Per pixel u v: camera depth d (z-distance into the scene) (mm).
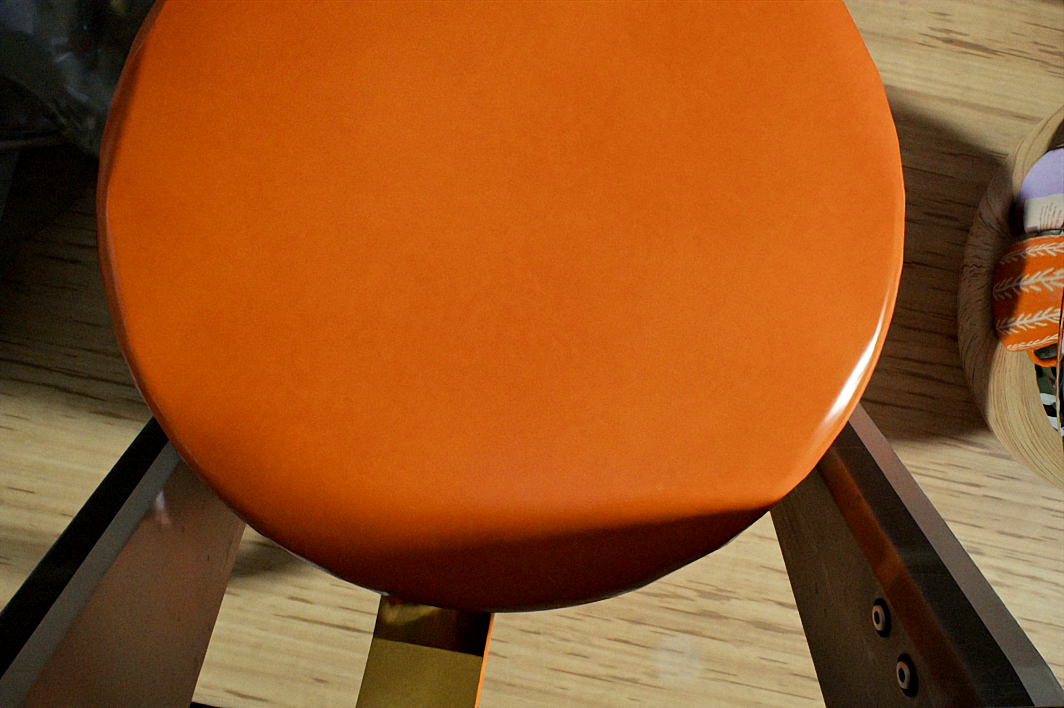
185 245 92
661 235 94
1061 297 138
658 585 194
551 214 93
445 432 92
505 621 192
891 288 96
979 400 164
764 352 94
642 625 193
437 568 92
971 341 159
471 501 92
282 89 94
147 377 92
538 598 92
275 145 93
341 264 92
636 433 92
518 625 192
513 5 95
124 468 99
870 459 101
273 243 92
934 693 73
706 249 94
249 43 94
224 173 93
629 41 95
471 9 95
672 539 93
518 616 192
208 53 94
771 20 97
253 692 189
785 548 116
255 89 94
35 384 192
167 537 97
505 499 92
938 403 199
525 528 92
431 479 91
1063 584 197
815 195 95
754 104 95
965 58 205
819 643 103
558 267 93
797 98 96
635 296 93
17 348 192
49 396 192
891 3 205
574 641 192
